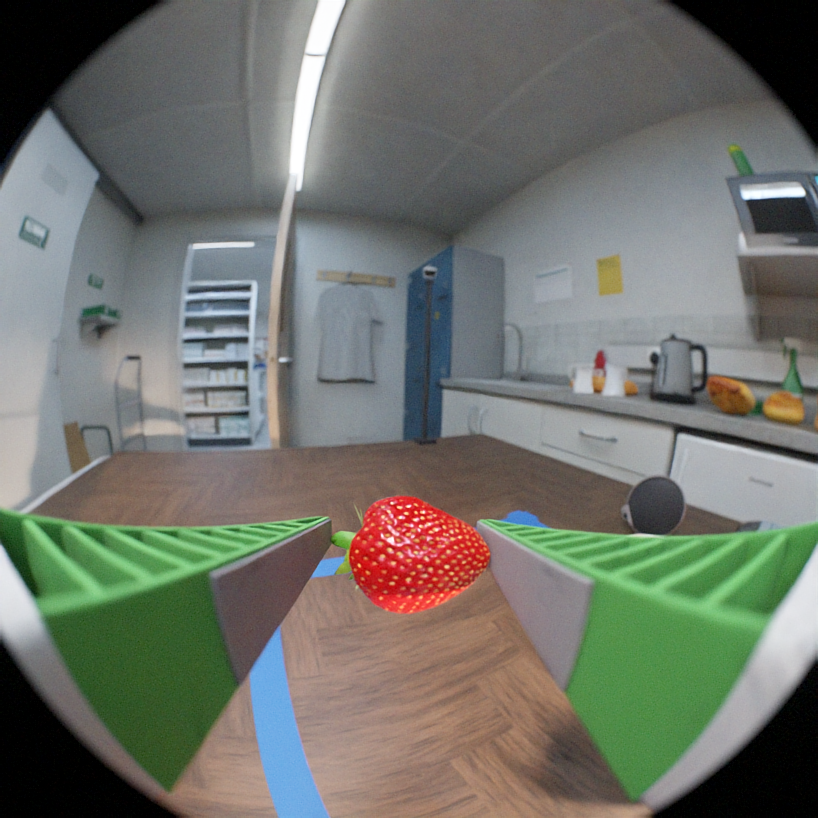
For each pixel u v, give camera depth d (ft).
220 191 4.567
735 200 0.958
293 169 4.210
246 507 1.381
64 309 2.381
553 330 4.901
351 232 6.934
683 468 1.587
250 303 10.034
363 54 1.744
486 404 4.416
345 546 0.295
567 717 0.327
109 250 3.455
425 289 6.677
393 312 7.761
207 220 5.253
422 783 0.202
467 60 1.839
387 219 7.169
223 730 0.234
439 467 2.275
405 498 0.283
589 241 3.871
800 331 0.964
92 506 0.881
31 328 1.044
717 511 1.304
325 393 7.311
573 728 0.287
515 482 1.953
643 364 3.170
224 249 7.946
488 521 0.315
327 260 6.816
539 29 0.997
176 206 4.511
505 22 1.021
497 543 0.237
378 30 1.314
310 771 0.201
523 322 5.664
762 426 0.984
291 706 0.379
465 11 0.940
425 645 0.647
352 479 1.952
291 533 0.202
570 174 3.830
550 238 4.673
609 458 2.446
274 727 0.300
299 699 0.407
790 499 0.663
